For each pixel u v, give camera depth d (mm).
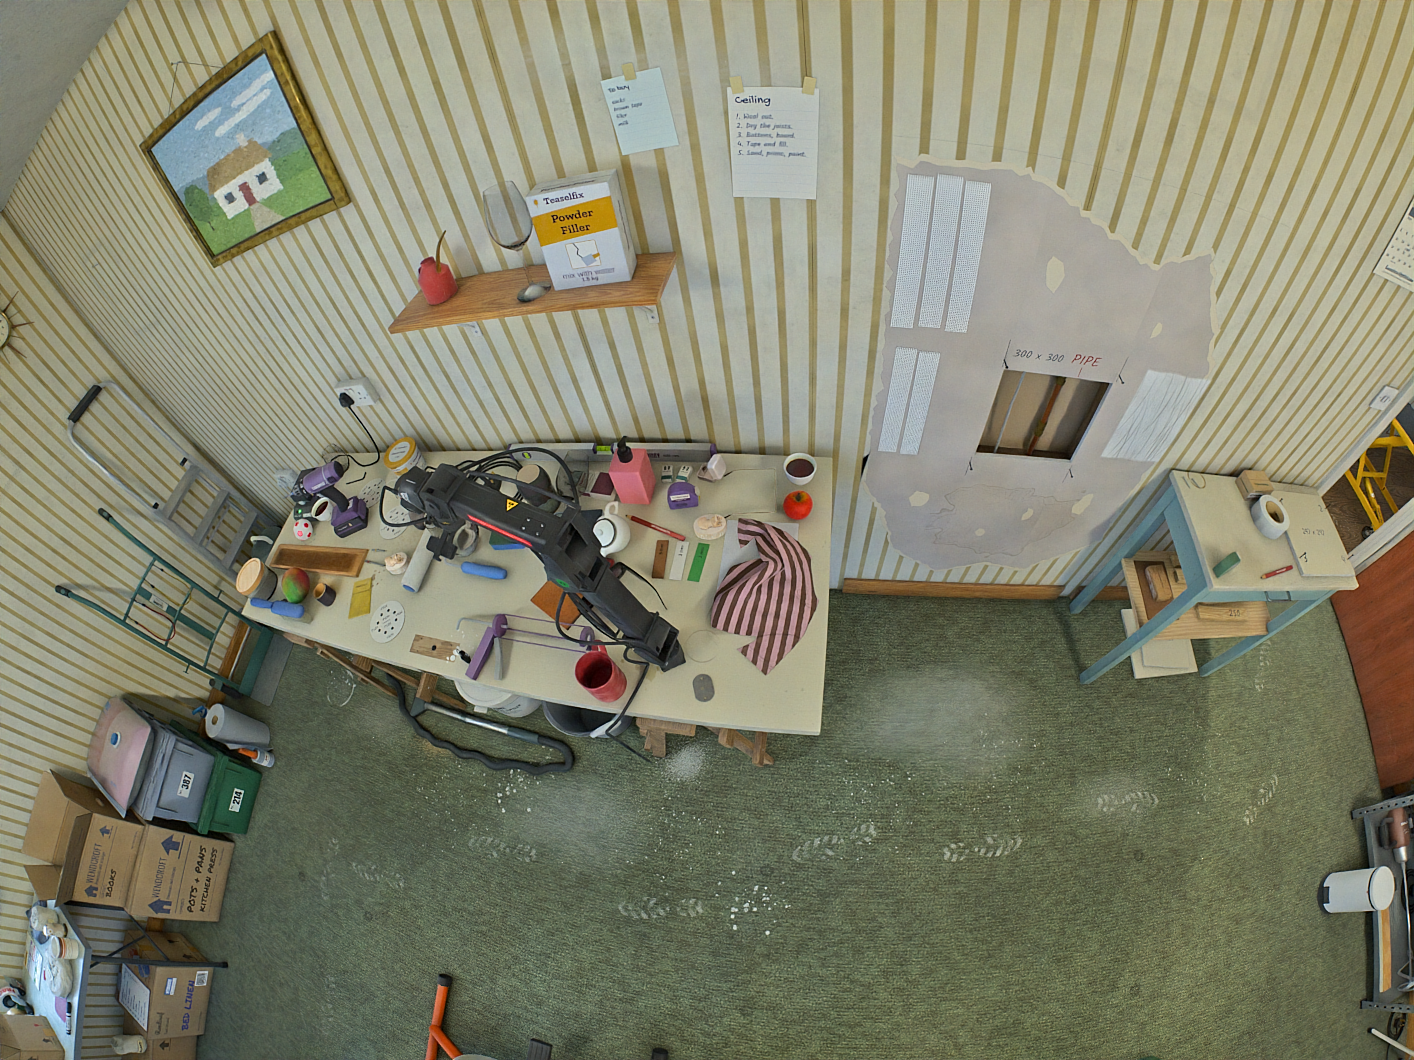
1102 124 572
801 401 1251
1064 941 1134
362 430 1561
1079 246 772
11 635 823
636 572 1176
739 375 1211
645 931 1363
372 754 1766
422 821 1604
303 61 569
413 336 1195
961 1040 1013
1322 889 871
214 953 1160
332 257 979
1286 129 420
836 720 1724
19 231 674
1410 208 362
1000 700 1669
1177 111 498
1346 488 1839
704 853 1509
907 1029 1072
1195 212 626
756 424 1338
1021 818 1417
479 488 775
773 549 1196
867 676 1799
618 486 1276
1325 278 587
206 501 1894
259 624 2069
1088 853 1289
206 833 1297
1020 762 1529
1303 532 949
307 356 1273
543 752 1753
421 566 1251
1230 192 564
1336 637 1421
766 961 1275
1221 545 999
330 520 1447
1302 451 970
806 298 1010
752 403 1280
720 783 1644
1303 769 1178
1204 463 1126
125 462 1405
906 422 1250
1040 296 886
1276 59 340
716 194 845
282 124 665
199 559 1854
